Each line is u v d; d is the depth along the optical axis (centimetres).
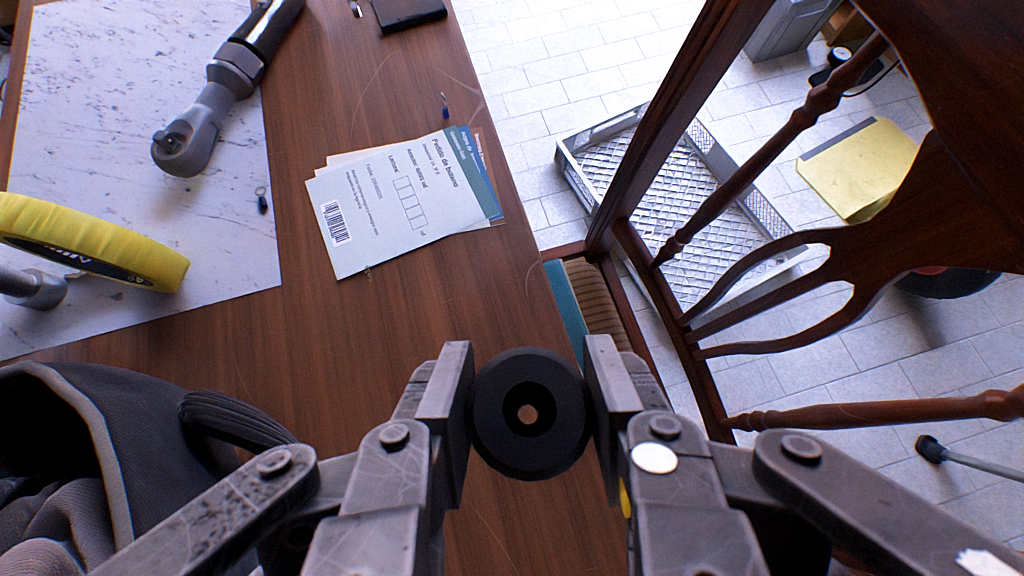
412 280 35.0
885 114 130.6
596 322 63.2
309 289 35.0
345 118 41.1
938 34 23.2
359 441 30.8
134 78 43.4
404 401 9.4
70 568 18.9
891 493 5.6
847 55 134.5
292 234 36.8
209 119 37.5
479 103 41.3
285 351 33.2
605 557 27.9
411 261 35.6
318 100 41.9
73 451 29.0
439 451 7.9
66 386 22.7
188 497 23.2
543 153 128.6
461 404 9.6
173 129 36.5
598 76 138.6
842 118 130.5
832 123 129.9
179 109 41.8
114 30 45.9
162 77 43.4
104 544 21.1
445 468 8.3
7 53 148.5
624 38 144.2
